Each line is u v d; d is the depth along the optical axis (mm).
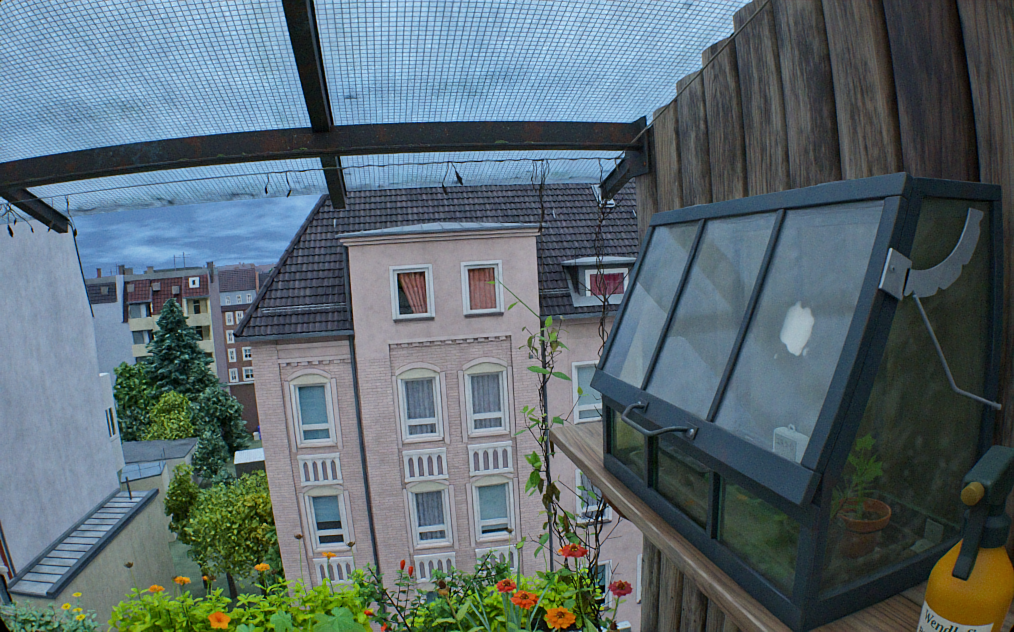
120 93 896
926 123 536
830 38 667
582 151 1445
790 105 769
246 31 817
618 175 1559
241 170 1306
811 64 711
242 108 1040
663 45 996
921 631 319
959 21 478
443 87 1076
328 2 789
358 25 856
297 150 1097
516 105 1181
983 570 286
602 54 1016
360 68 978
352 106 1104
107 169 1010
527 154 1432
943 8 483
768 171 841
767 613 454
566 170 1560
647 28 941
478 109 1182
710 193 1030
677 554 593
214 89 957
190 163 1058
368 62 963
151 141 1039
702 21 924
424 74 1026
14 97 807
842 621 419
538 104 1186
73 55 756
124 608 1316
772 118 818
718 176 980
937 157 529
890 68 588
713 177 1000
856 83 632
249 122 1097
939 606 303
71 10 657
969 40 460
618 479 814
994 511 291
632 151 1304
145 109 967
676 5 877
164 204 1418
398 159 1377
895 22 552
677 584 1227
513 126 1196
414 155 1366
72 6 650
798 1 709
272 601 1425
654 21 921
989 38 432
